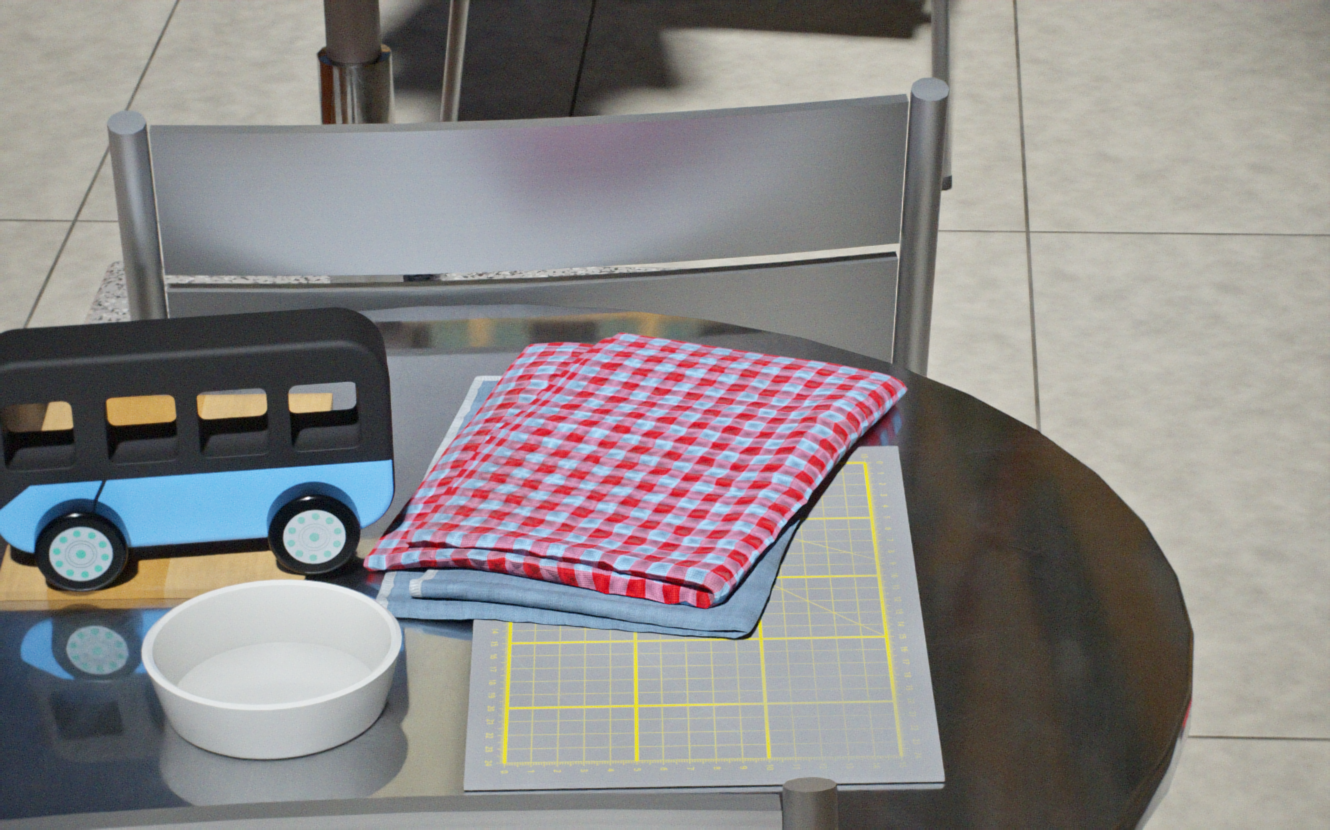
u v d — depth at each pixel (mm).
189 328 1603
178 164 1809
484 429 1721
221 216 1831
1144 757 1494
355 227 1835
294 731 1491
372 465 1618
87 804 1475
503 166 1812
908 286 1896
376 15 3080
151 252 1844
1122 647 1568
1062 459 1712
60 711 1535
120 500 1610
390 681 1522
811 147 1826
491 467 1671
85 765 1499
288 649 1565
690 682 1542
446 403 1768
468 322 1842
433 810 1286
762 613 1589
